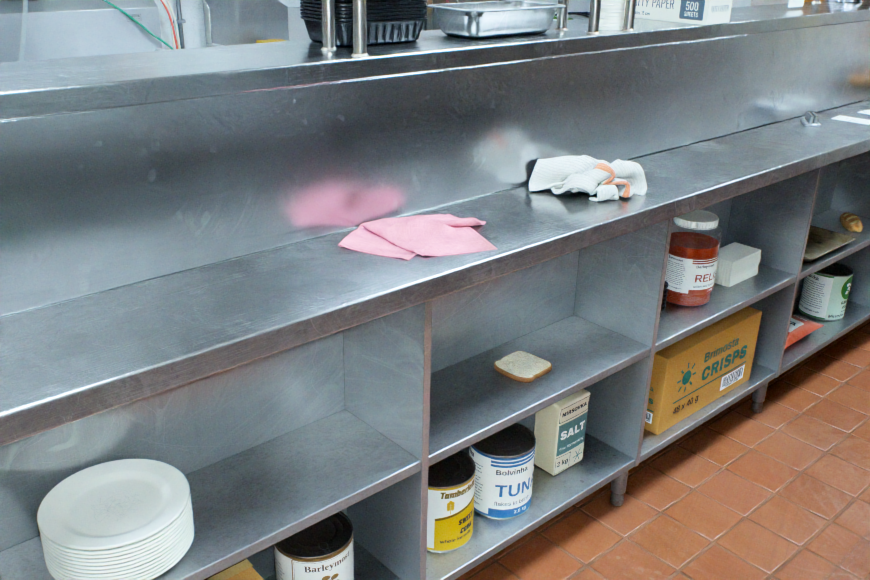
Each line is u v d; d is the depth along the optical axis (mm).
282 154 1524
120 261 1379
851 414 2833
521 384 1934
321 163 1588
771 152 2365
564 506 2078
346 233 1660
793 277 2586
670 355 2292
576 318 2271
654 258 2049
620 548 2191
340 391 1794
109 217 1344
